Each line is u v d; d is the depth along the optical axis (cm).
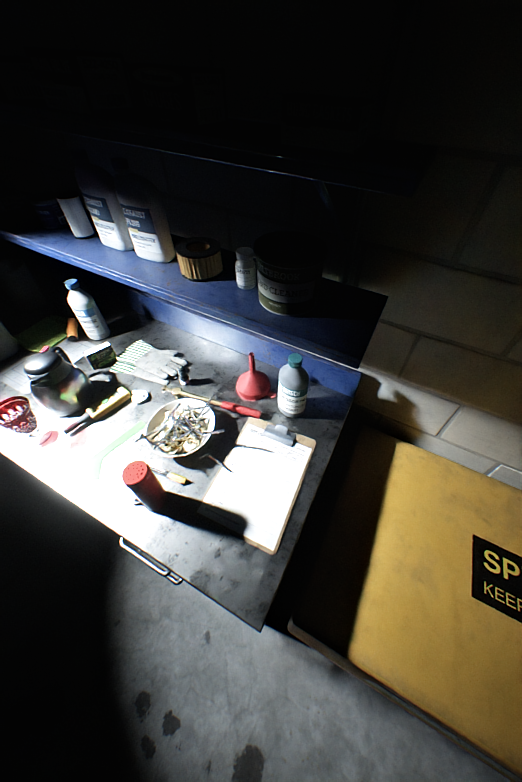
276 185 71.8
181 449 83.0
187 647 119.4
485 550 83.9
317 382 106.2
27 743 101.0
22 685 110.1
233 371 108.9
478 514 90.7
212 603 129.5
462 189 56.6
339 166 37.2
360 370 98.7
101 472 80.3
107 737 102.7
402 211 63.4
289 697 111.4
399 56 49.1
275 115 62.5
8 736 101.8
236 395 101.1
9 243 151.7
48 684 110.6
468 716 61.9
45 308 129.3
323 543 83.0
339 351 57.5
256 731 105.3
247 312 66.7
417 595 75.9
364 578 77.8
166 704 108.6
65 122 51.7
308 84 56.7
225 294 71.4
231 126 56.2
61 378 86.1
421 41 47.0
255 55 57.5
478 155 52.6
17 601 126.6
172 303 117.1
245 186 75.5
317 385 106.2
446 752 104.2
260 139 48.3
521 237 57.2
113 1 62.4
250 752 102.1
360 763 101.6
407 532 86.1
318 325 64.7
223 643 120.8
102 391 99.4
